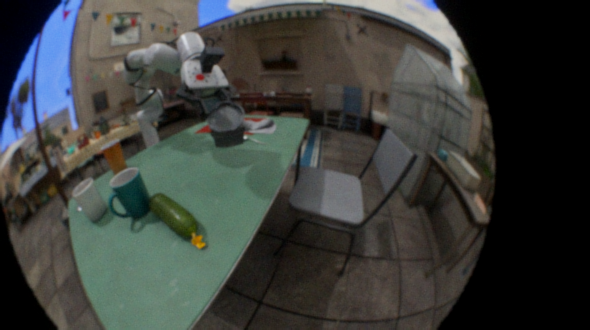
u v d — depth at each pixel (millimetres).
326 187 746
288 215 1184
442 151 541
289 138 625
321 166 1781
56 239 642
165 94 4805
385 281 508
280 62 2996
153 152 621
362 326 329
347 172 1620
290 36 2633
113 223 257
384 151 541
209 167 458
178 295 150
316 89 3073
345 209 595
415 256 520
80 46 1291
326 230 999
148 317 108
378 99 2409
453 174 345
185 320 118
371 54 1968
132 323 89
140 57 399
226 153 536
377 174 1506
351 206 603
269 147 554
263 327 488
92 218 243
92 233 217
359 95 2584
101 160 2746
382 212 1007
